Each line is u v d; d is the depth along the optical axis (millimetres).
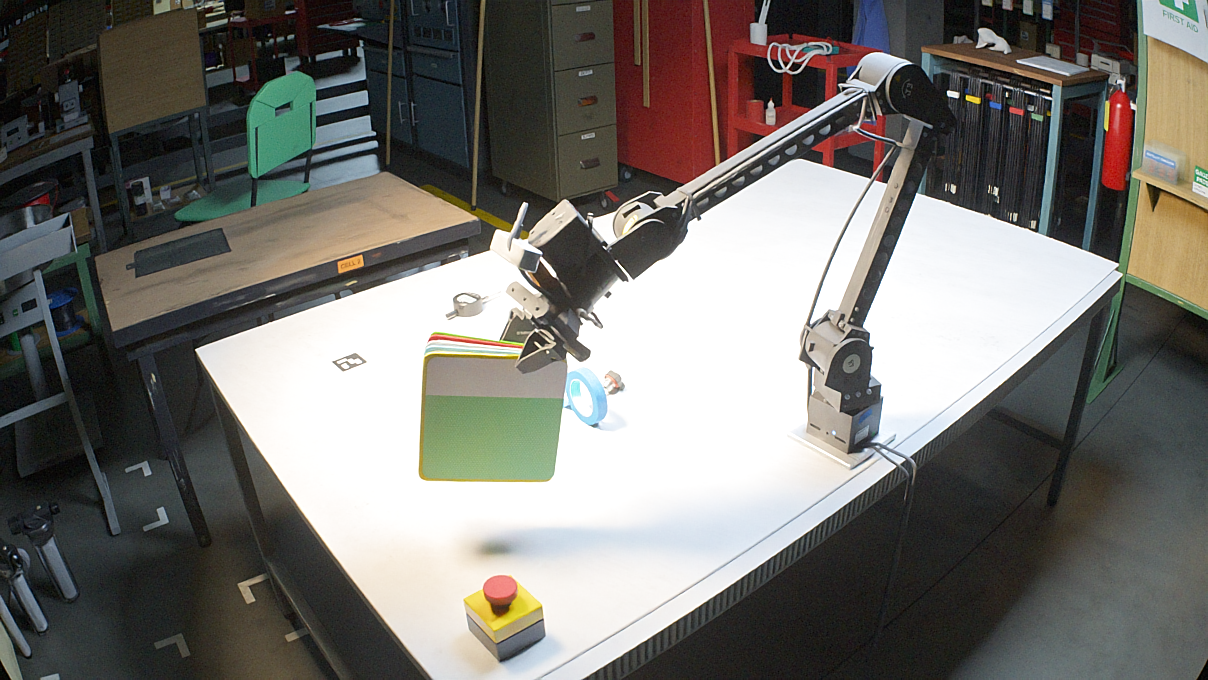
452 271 1964
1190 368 2853
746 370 1523
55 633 1792
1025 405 2729
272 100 2617
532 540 1136
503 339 1081
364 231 2326
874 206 2288
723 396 1448
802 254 1991
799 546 1139
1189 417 2547
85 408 2743
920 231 2115
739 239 2085
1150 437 2476
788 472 1250
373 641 1924
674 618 1002
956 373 1481
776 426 1361
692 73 4217
